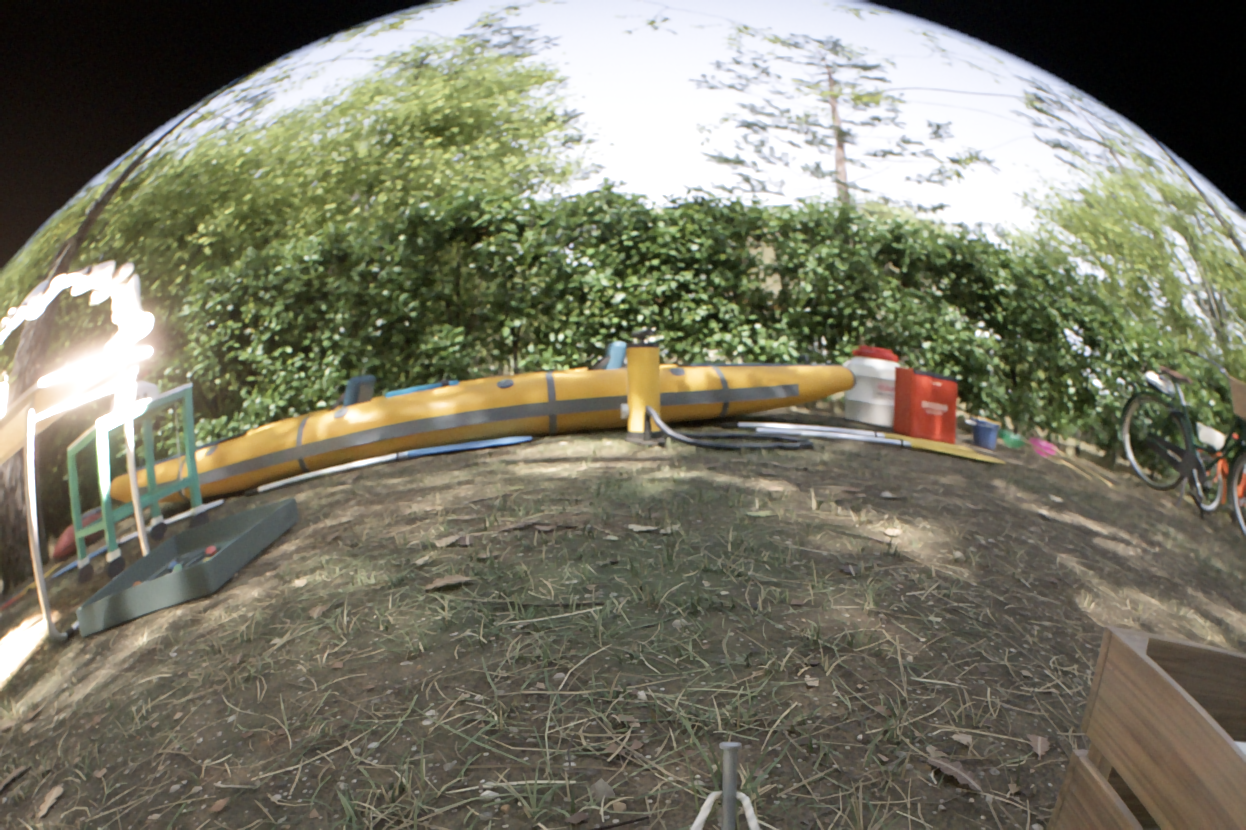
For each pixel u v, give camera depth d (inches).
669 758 22.63
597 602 33.00
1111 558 49.23
